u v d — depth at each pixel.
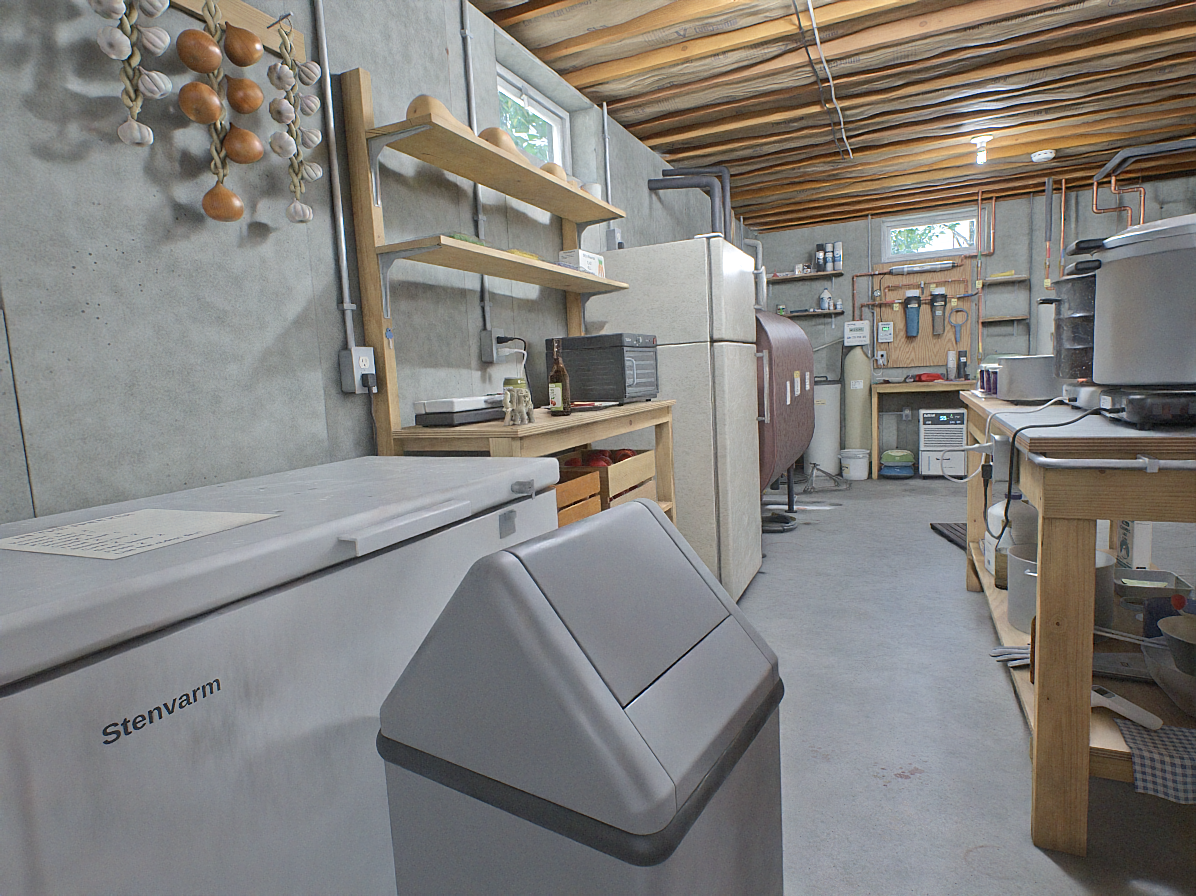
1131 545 2.304
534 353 2.509
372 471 1.315
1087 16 2.530
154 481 1.239
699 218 4.520
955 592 2.829
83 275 1.132
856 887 1.279
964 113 3.579
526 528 1.274
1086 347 1.544
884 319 5.836
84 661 0.601
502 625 0.621
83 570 0.670
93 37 1.146
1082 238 5.190
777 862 0.836
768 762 0.800
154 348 1.239
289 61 1.416
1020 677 1.623
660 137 3.677
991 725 1.808
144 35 1.138
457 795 0.688
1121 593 2.106
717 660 0.746
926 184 4.871
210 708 0.695
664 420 2.555
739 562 2.778
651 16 2.412
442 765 0.688
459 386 2.087
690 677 0.697
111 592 0.607
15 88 1.046
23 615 0.548
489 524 1.160
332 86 1.624
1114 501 1.214
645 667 0.665
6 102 1.035
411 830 0.739
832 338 6.055
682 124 3.532
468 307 2.130
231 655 0.716
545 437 1.711
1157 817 1.424
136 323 1.210
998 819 1.444
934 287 5.560
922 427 5.360
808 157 4.213
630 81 2.885
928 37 2.644
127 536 0.817
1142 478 1.192
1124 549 2.358
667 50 2.703
